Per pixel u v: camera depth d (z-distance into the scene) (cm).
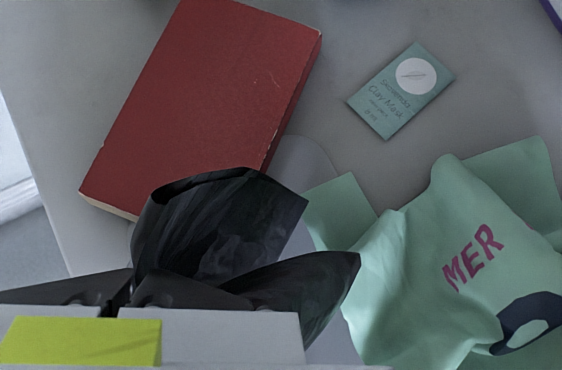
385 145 45.5
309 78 47.2
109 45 48.5
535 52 47.4
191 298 16.6
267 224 40.3
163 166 42.3
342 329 41.2
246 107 43.5
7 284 134.0
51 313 14.1
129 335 11.7
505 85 46.7
